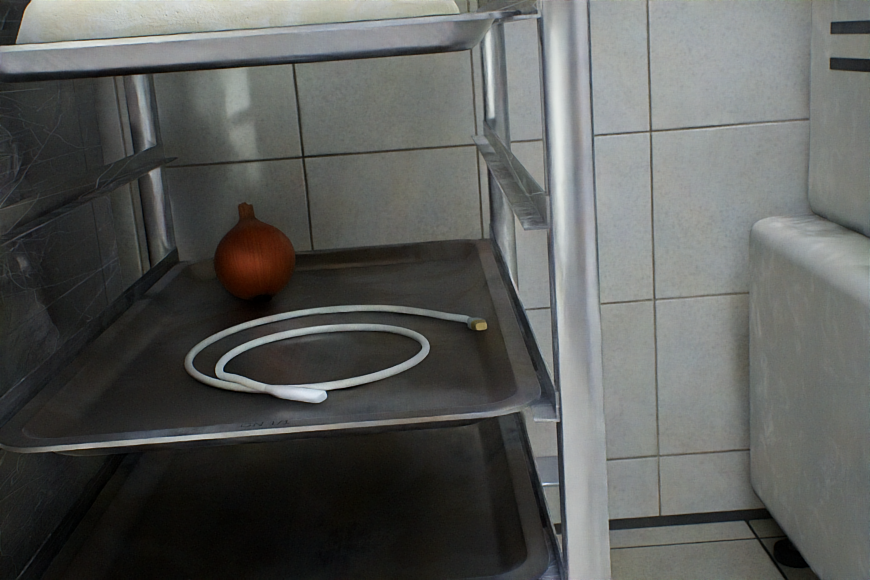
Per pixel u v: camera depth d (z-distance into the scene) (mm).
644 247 1262
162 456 902
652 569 1237
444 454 872
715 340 1292
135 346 841
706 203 1252
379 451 888
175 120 1213
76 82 1096
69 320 1020
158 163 1047
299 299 969
